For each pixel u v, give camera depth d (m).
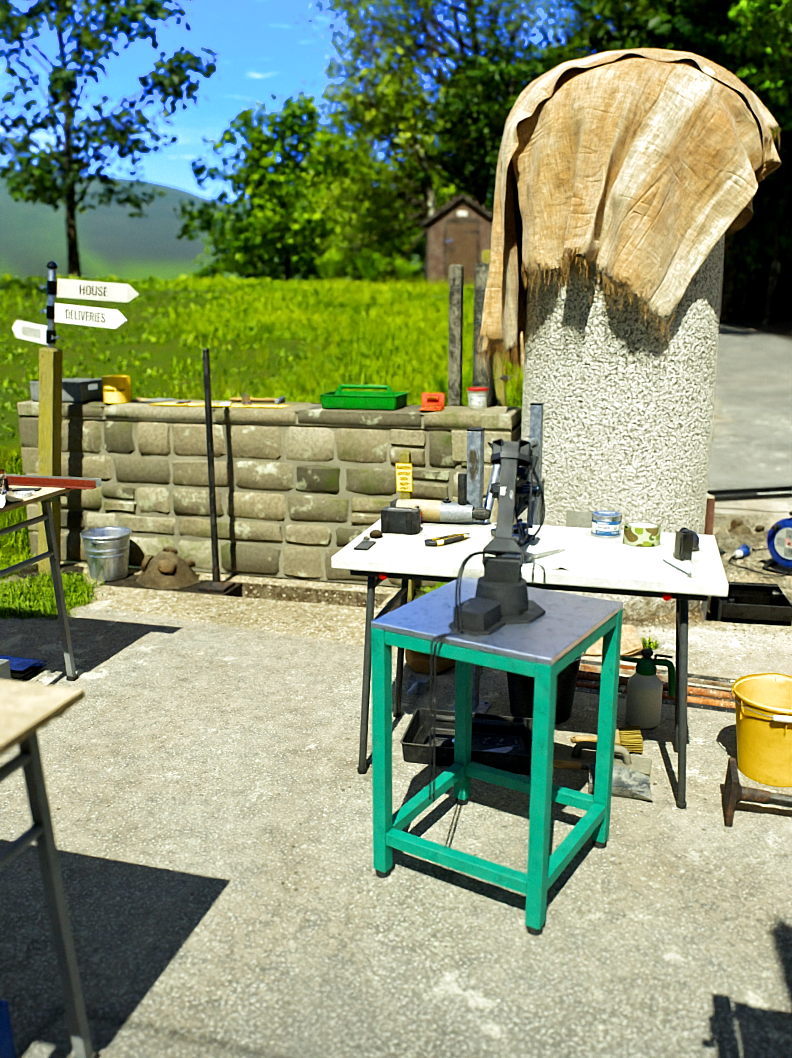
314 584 5.069
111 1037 1.892
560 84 4.015
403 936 2.210
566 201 4.068
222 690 3.659
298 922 2.263
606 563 2.690
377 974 2.081
